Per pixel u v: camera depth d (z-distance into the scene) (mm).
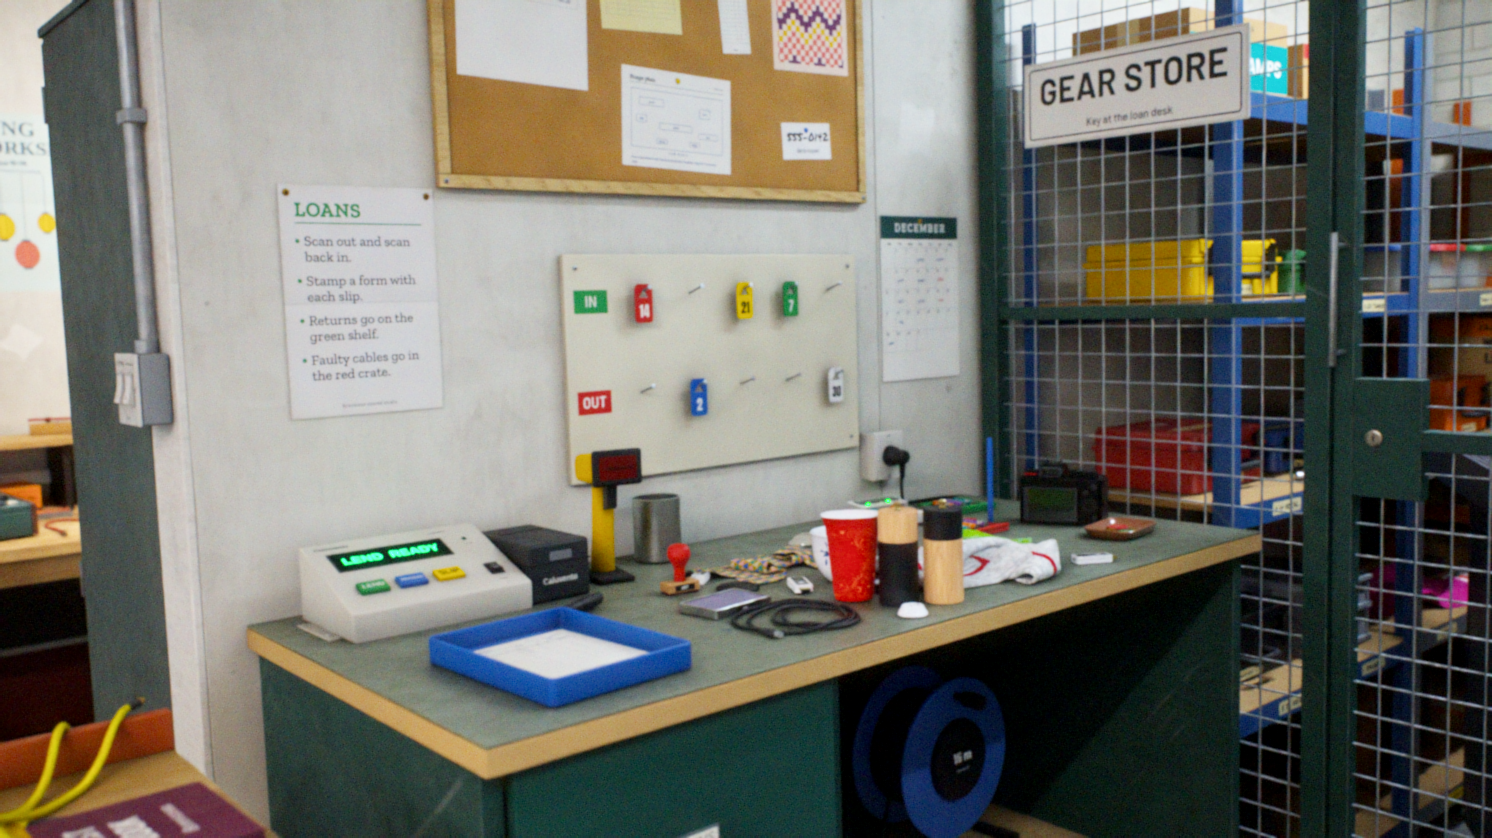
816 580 1745
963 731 2143
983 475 2493
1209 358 3039
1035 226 2478
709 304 2030
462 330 1766
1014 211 2536
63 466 3517
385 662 1402
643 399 1956
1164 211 2883
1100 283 2455
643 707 1232
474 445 1787
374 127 1669
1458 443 1826
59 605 3685
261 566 1603
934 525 1582
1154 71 2141
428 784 1237
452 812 1201
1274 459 2588
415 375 1722
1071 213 2657
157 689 1703
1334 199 1938
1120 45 2366
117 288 1691
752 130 2072
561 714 1206
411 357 1716
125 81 1521
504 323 1808
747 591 1637
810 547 1976
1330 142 1925
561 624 1507
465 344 1771
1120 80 2192
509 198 1803
